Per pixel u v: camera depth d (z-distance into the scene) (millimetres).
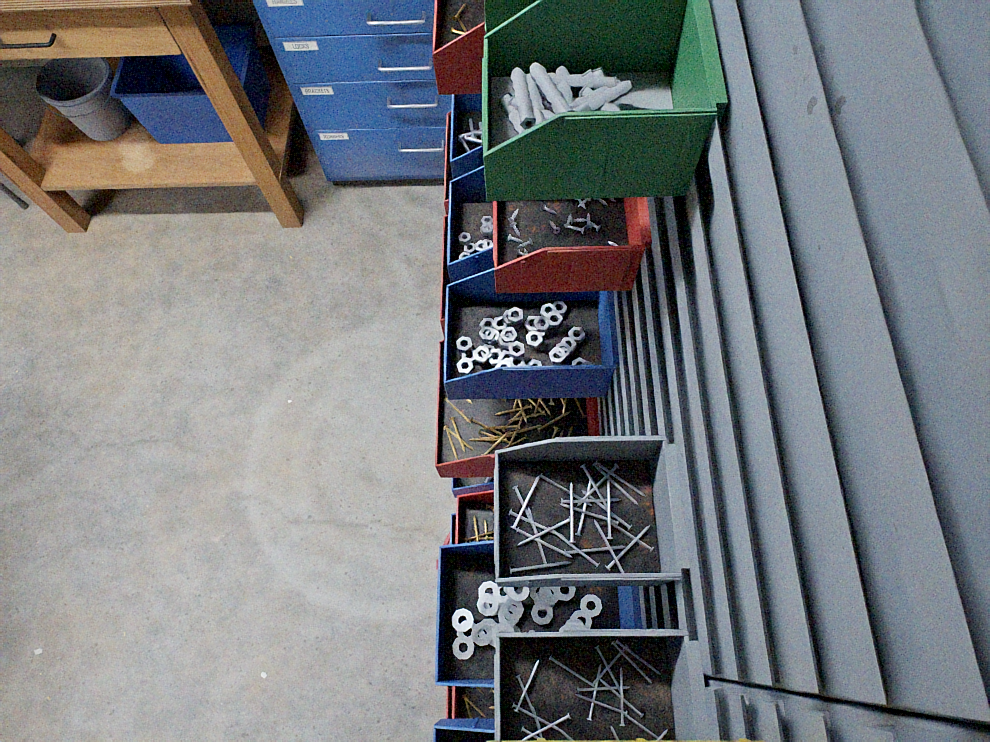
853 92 239
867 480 234
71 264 2203
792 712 301
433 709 1638
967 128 180
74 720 1655
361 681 1669
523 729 473
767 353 324
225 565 1795
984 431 175
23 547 1832
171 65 2099
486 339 831
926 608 184
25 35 1520
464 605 728
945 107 172
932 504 180
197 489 1882
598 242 629
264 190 2046
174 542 1824
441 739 677
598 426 918
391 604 1740
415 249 2181
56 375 2041
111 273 2183
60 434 1962
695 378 415
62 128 2127
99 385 2022
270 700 1659
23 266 2206
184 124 1997
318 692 1662
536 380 770
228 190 2304
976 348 162
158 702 1665
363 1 1589
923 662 203
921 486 185
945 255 173
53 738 1641
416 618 1724
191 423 1962
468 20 777
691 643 438
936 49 192
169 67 2106
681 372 488
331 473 1887
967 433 182
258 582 1774
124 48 1554
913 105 186
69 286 2169
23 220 2282
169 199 2297
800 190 284
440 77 750
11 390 2025
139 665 1701
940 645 178
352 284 2135
